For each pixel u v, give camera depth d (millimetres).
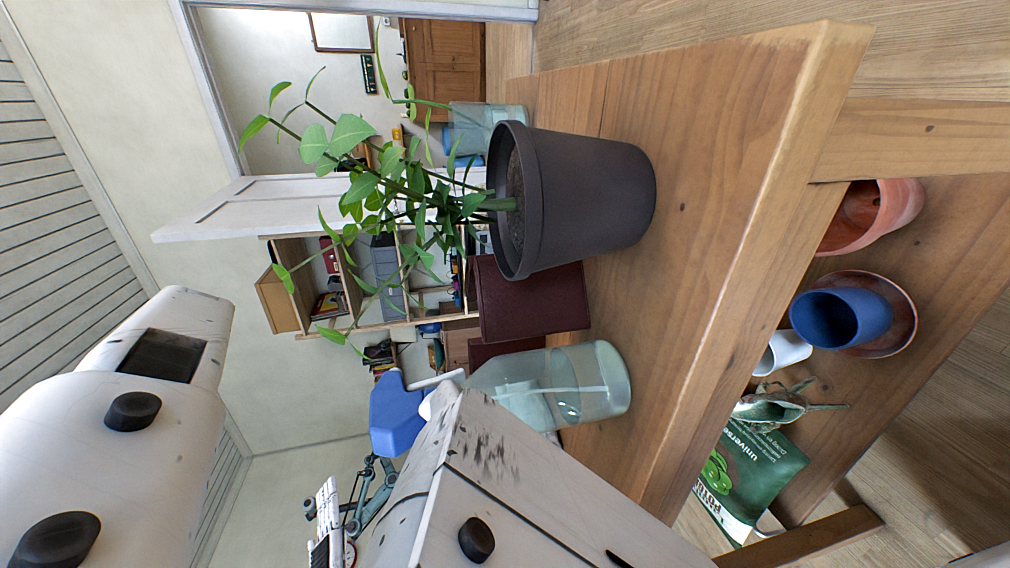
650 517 77
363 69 3719
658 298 227
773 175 148
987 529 563
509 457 59
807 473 661
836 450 608
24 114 1700
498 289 305
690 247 195
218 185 2190
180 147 2046
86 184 1984
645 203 215
